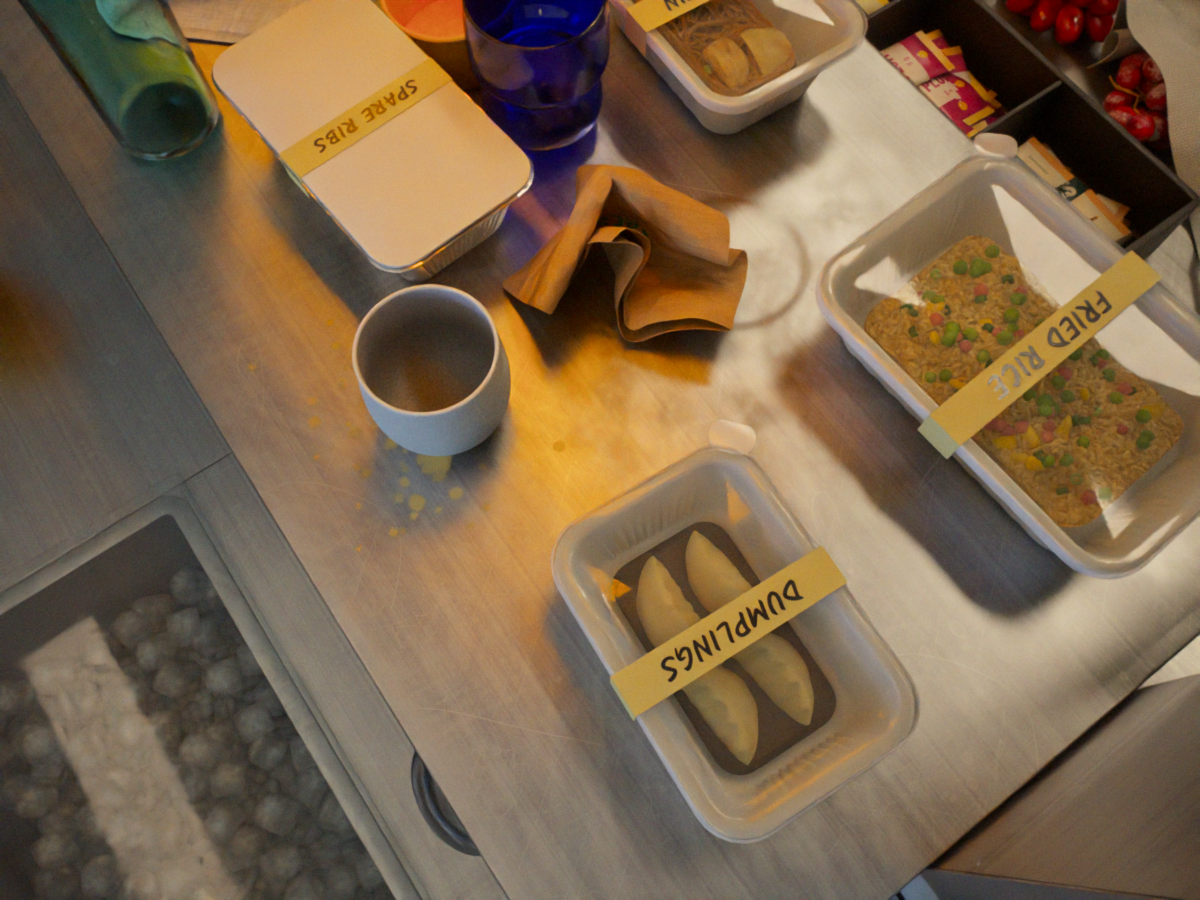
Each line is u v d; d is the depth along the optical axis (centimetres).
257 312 58.5
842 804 48.5
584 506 54.2
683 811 48.4
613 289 59.2
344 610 52.1
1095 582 52.7
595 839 47.9
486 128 56.7
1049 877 36.2
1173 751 39.2
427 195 55.0
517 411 56.2
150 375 73.8
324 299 58.9
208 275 59.5
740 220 61.0
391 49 58.8
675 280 58.6
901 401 56.0
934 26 83.6
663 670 46.4
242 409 56.3
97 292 76.4
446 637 51.5
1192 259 77.7
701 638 46.9
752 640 46.9
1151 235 70.2
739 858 47.6
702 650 46.7
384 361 54.2
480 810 48.5
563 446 55.3
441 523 53.8
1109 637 51.6
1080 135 77.0
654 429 55.8
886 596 52.4
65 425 72.3
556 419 56.0
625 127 63.5
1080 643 51.5
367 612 52.1
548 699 50.4
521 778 49.0
